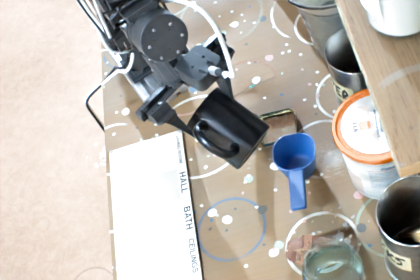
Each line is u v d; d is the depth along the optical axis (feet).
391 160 2.960
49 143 7.969
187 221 3.553
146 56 3.042
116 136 4.056
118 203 3.752
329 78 3.825
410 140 2.003
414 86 2.108
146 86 4.059
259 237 3.393
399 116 2.063
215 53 2.894
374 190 3.226
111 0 2.820
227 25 4.305
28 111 8.394
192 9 4.489
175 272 3.402
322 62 3.905
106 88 4.311
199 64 2.881
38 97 8.481
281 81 3.916
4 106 8.592
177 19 2.761
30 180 7.731
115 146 4.014
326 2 3.774
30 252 7.148
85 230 7.099
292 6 4.232
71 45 8.853
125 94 4.230
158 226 3.589
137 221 3.647
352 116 3.138
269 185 3.548
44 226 7.291
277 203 3.473
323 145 3.586
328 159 3.528
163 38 2.770
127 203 3.734
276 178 3.559
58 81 8.533
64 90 8.403
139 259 3.507
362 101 3.168
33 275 6.966
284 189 3.507
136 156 3.902
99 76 8.350
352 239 3.231
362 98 3.178
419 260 2.747
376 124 3.073
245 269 3.315
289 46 4.049
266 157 3.652
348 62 3.591
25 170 7.843
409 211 3.037
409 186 2.862
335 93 3.545
